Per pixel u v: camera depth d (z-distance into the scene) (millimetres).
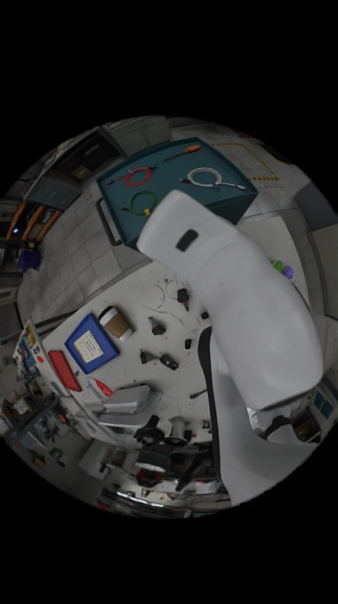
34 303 1736
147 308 395
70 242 1261
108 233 409
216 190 266
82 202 1087
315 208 331
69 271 1360
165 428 541
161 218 84
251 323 69
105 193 333
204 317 347
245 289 75
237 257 84
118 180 309
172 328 393
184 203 74
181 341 397
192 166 248
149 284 375
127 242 342
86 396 621
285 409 294
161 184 294
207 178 256
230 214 363
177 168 261
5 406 442
